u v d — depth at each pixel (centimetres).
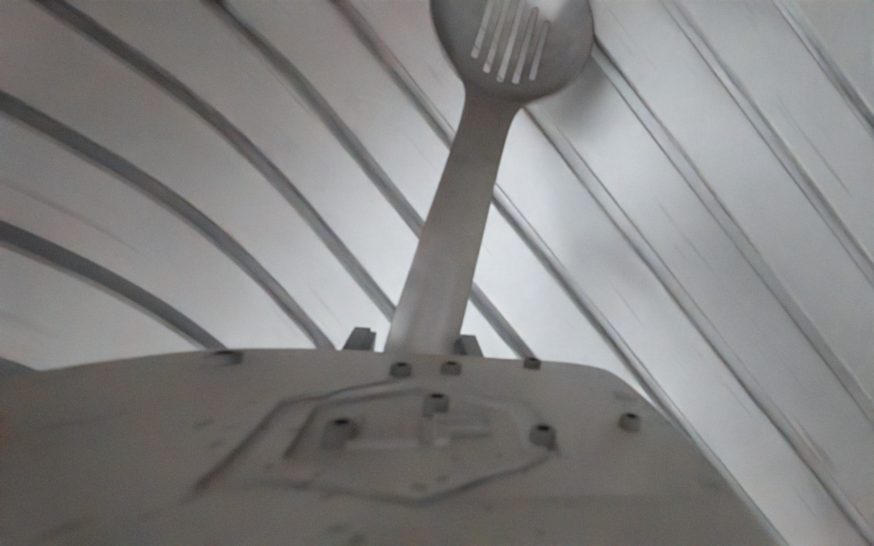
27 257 30.9
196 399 6.9
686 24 29.0
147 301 31.7
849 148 28.5
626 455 7.2
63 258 31.4
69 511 5.0
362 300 30.7
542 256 30.9
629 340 30.4
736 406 30.7
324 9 28.6
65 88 29.7
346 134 30.6
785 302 31.0
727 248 29.5
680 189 29.1
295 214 30.2
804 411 30.6
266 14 28.7
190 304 31.1
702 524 5.8
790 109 28.3
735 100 28.4
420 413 7.4
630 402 9.8
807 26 28.0
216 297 31.0
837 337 29.9
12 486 5.5
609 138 28.9
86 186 30.3
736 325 30.1
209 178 30.1
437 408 7.3
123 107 29.7
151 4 29.0
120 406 6.8
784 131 28.5
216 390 7.2
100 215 30.5
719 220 30.5
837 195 28.8
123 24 29.2
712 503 6.4
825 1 27.5
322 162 29.7
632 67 28.3
